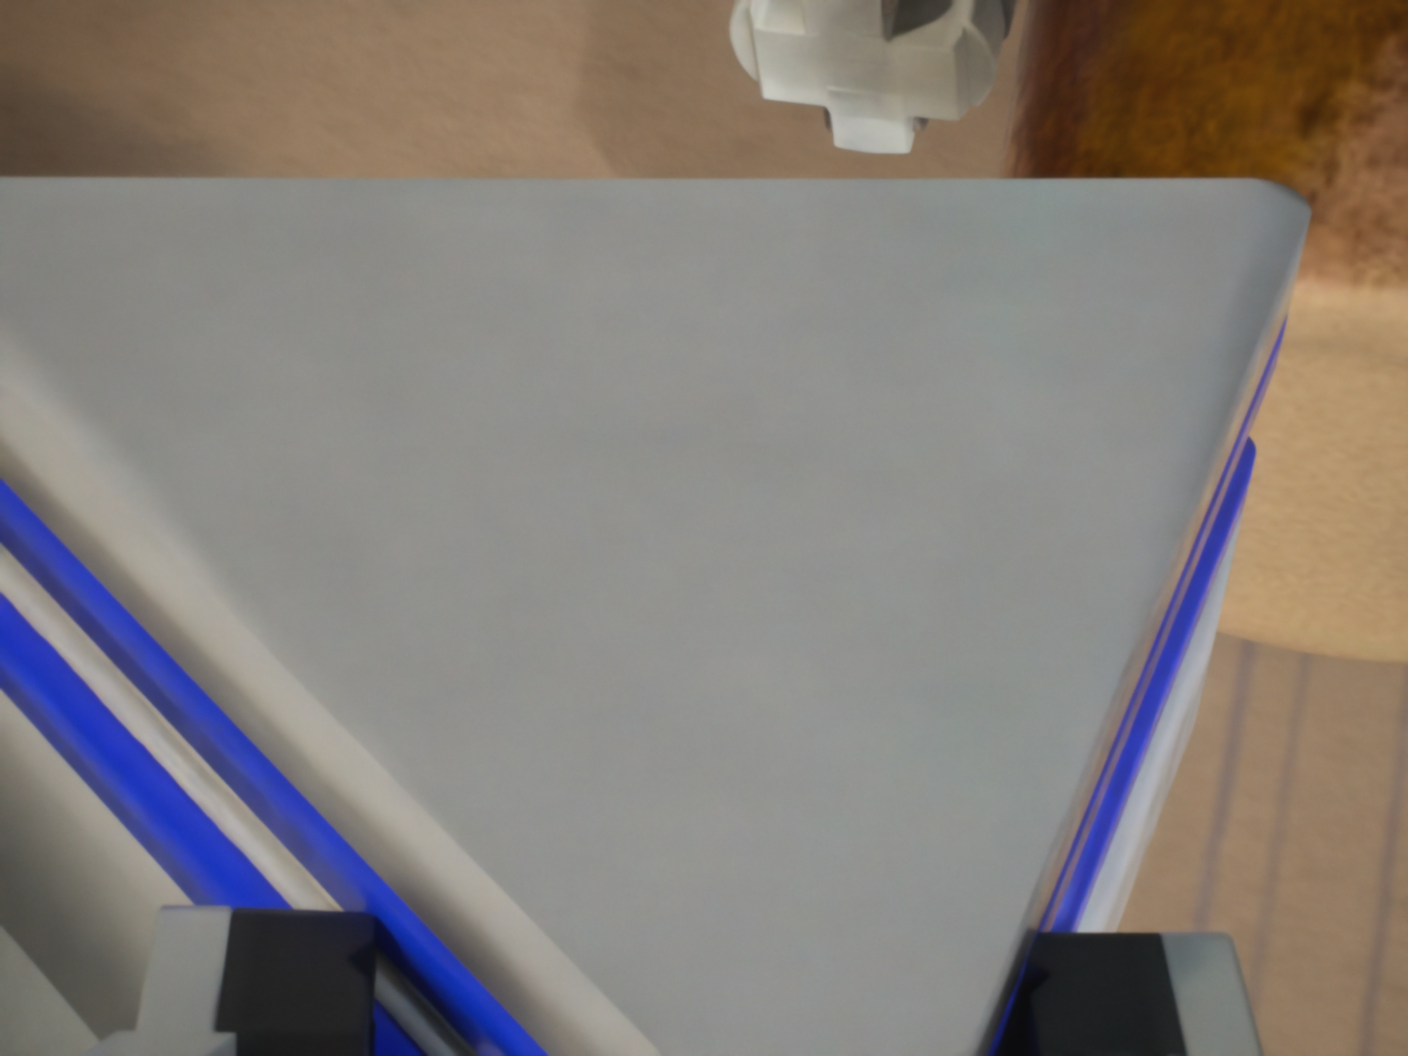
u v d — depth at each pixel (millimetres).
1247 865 653
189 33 648
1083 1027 269
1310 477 454
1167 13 442
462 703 276
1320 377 434
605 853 266
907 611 289
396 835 272
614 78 671
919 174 683
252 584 284
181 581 286
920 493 301
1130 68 442
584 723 276
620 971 257
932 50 563
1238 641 669
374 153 651
